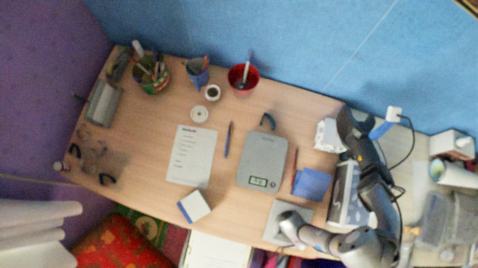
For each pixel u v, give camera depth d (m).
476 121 0.650
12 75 0.449
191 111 0.805
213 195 0.752
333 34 0.569
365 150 0.562
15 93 0.479
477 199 0.766
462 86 0.532
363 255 0.269
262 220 0.739
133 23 0.738
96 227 0.932
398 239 0.293
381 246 0.277
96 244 0.895
